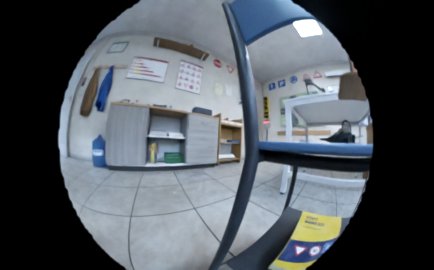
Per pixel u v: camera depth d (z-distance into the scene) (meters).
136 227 0.290
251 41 0.118
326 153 0.063
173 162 1.312
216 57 2.087
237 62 0.128
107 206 0.316
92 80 0.653
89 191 0.310
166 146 1.559
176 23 1.080
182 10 0.776
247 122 0.129
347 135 0.126
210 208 0.576
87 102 0.676
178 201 0.616
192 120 1.389
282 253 0.104
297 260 0.056
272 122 2.848
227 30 1.329
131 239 0.203
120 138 0.888
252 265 0.103
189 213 0.506
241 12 0.102
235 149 2.231
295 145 0.092
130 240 0.195
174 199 0.632
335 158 0.064
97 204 0.268
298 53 1.419
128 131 0.942
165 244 0.255
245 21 0.106
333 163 0.064
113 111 0.820
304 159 0.096
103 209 0.270
